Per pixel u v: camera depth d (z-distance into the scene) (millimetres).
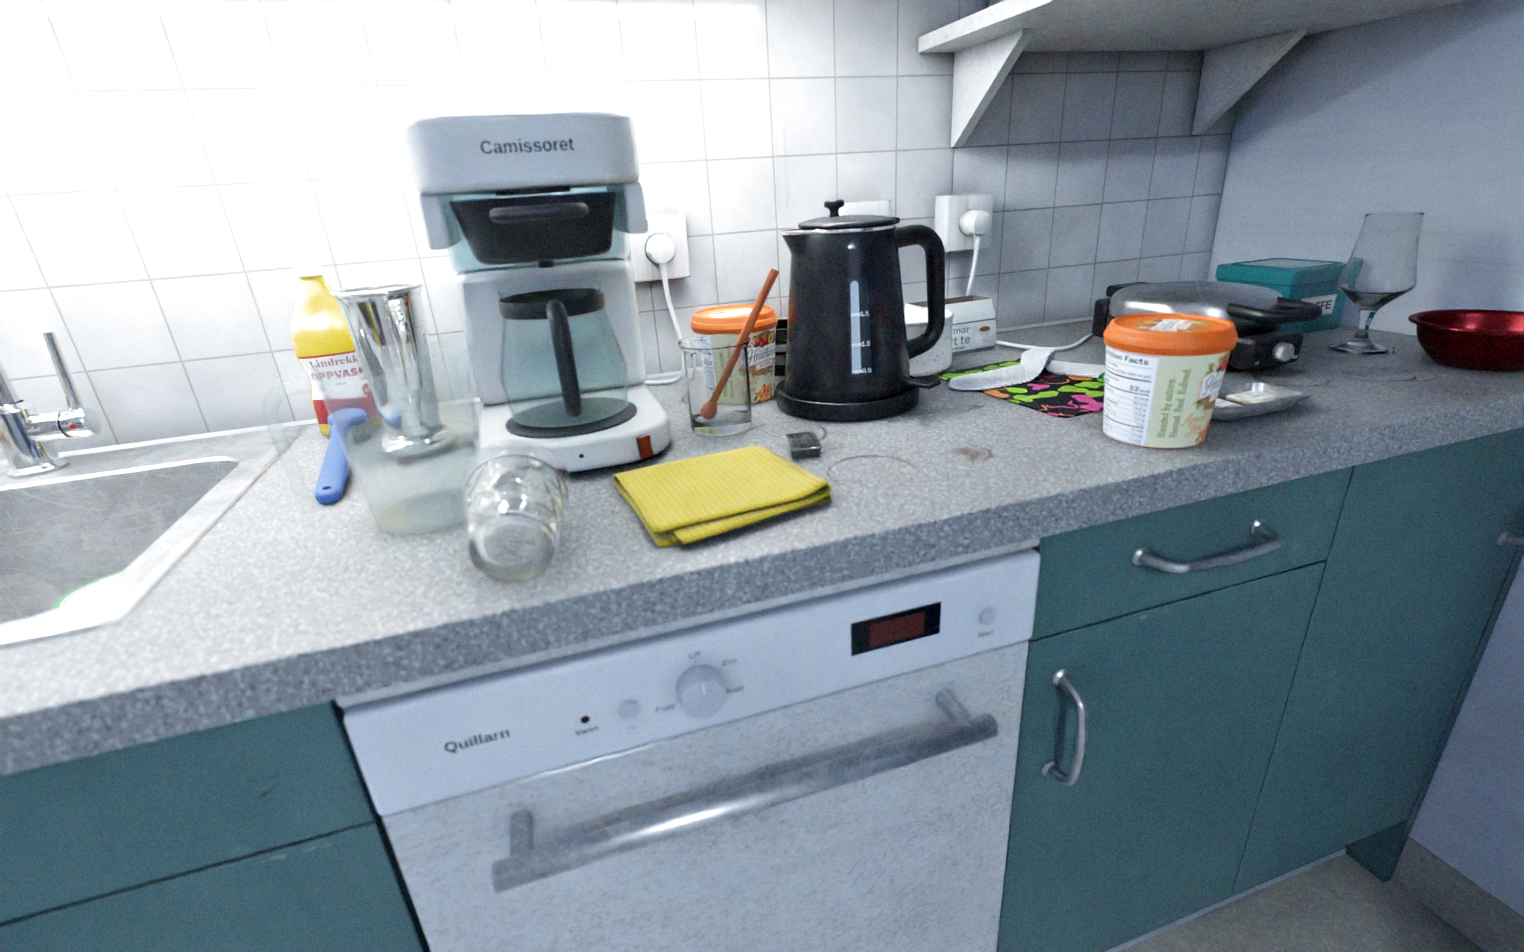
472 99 880
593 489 674
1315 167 1134
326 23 811
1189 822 937
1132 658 777
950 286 1181
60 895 494
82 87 766
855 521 576
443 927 594
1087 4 796
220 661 445
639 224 664
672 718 588
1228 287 941
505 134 583
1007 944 902
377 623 475
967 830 773
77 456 862
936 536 577
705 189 1004
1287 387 783
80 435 815
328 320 844
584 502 646
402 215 900
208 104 803
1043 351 949
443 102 872
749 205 1031
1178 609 772
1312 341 1045
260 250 866
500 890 524
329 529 624
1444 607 948
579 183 617
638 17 905
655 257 948
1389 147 1034
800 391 845
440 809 553
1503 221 928
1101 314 1082
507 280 782
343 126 849
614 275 815
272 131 830
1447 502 862
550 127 592
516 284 786
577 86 911
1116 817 878
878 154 1065
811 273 793
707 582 524
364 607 496
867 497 619
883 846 738
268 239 865
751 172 1016
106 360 857
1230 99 1146
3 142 761
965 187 1127
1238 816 972
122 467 816
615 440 700
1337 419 731
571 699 550
